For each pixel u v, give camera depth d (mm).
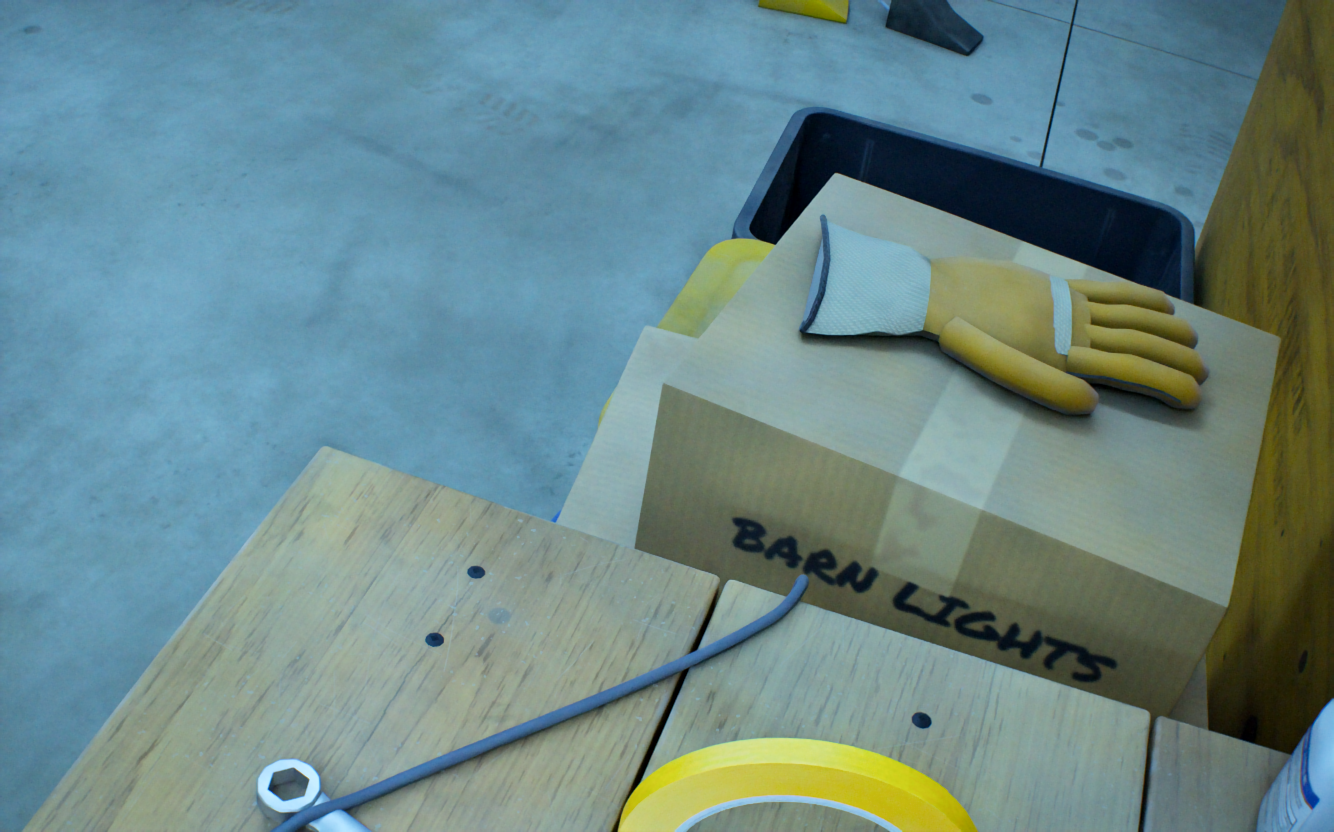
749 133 2819
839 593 889
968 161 2071
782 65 3075
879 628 600
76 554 1766
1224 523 828
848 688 573
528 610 582
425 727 531
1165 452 874
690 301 1633
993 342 891
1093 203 2048
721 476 879
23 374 2009
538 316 2272
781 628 593
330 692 537
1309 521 1092
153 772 497
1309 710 948
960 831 410
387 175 2534
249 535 1835
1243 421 910
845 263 943
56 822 475
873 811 410
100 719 1582
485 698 545
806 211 1031
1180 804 546
